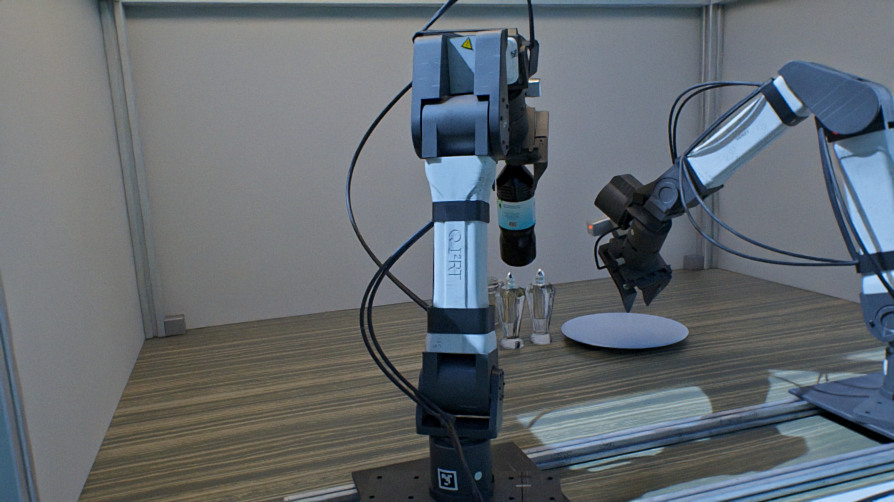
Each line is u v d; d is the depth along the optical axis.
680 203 0.995
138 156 1.377
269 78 1.463
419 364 1.190
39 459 0.666
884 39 1.318
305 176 1.519
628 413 0.944
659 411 0.946
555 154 1.689
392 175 1.577
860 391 0.914
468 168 0.670
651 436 0.836
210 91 1.433
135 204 1.398
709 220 1.806
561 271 1.747
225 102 1.445
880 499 0.711
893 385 0.856
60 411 0.755
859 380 0.951
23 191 0.707
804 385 1.011
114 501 0.781
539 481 0.703
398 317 1.505
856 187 0.849
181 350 1.346
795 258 1.580
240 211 1.490
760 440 0.846
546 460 0.802
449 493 0.669
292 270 1.544
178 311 1.486
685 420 0.866
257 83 1.458
